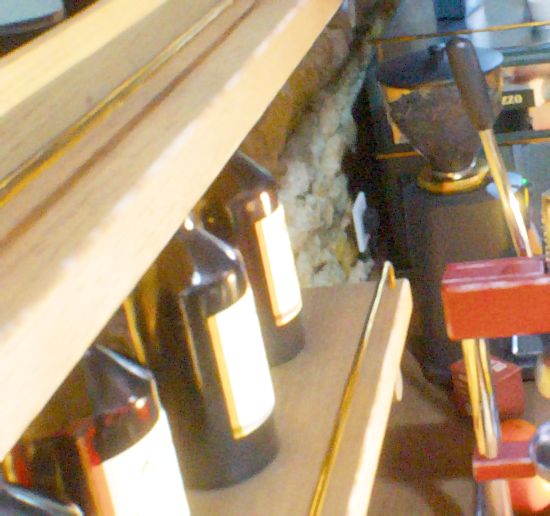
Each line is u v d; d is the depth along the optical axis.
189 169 0.549
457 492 1.634
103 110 0.486
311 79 1.955
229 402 0.836
